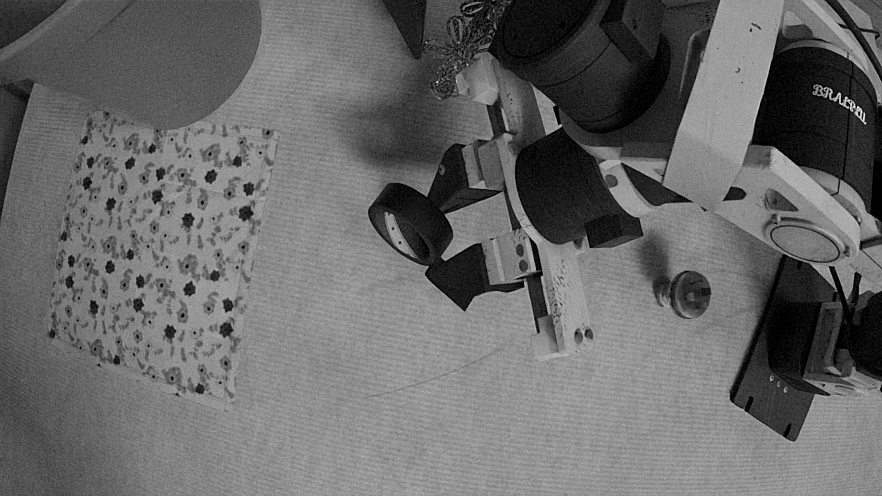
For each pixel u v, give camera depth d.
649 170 0.172
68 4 0.202
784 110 0.147
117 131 0.479
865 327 0.299
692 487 0.456
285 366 0.462
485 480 0.456
